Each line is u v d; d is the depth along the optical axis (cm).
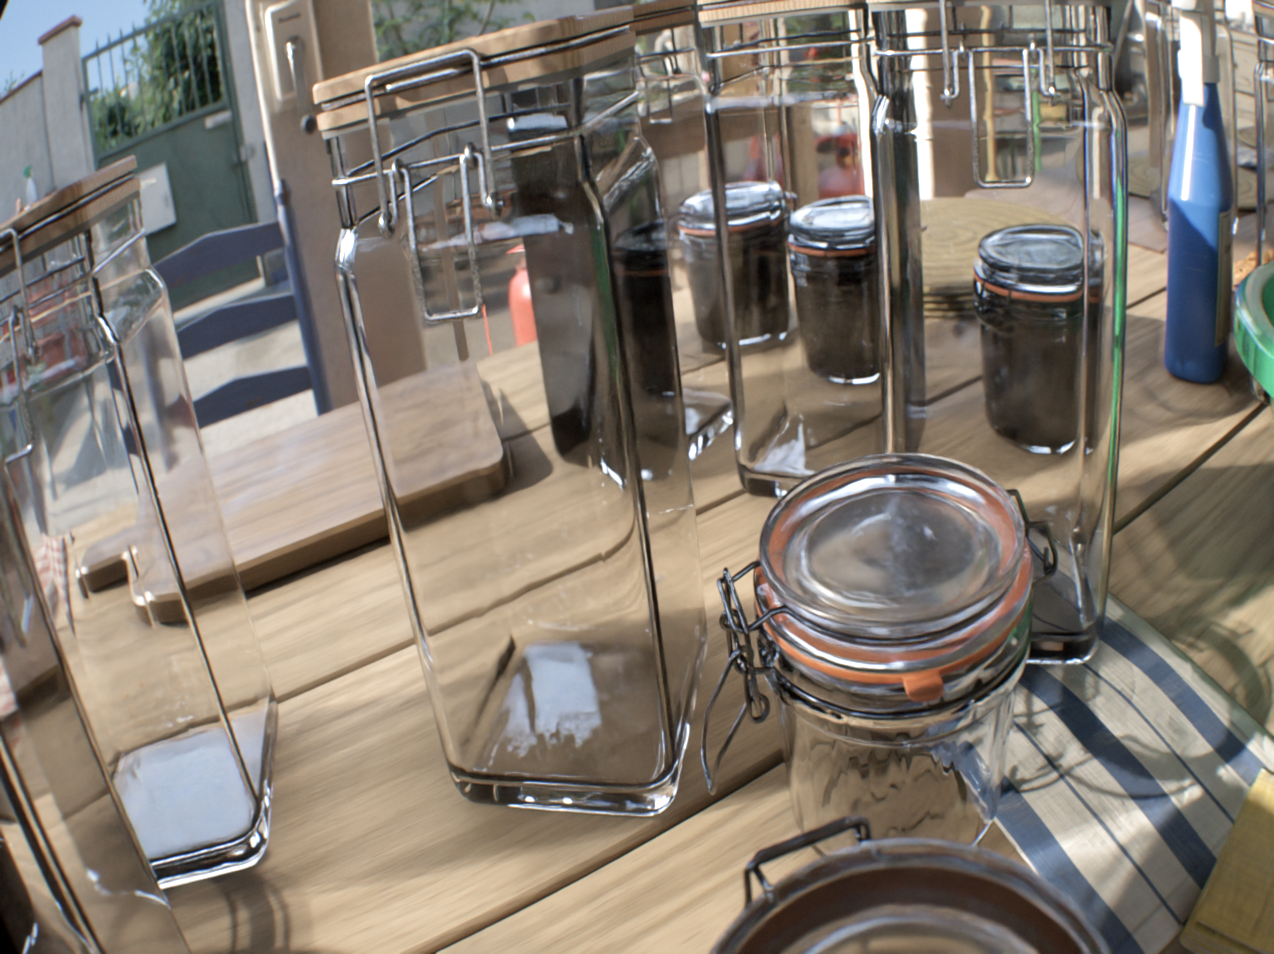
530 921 30.9
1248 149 120.5
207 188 546.2
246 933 31.3
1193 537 42.0
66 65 464.9
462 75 26.0
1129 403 55.7
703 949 28.9
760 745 36.8
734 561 48.8
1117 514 45.4
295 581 54.9
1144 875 26.4
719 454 59.8
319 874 33.9
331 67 152.4
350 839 35.5
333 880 33.6
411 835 35.3
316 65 145.7
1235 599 37.0
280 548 54.8
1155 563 41.0
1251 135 130.0
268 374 153.4
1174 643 35.9
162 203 524.2
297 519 57.9
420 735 40.7
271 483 64.0
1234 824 25.8
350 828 36.0
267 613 52.1
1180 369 56.7
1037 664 36.8
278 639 49.4
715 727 38.2
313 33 144.1
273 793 38.3
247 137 545.2
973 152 29.7
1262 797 25.3
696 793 35.1
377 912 32.0
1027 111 28.5
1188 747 30.4
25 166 470.6
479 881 32.8
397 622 49.1
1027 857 28.8
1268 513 41.9
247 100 538.7
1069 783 30.9
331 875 33.8
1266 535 40.3
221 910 32.4
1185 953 23.4
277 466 66.6
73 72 469.5
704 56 691.7
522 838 34.5
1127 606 38.9
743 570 29.5
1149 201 98.2
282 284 569.6
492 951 30.0
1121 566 41.5
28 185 458.2
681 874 31.8
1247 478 45.2
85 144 491.3
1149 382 57.8
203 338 148.1
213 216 553.1
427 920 31.5
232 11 517.0
